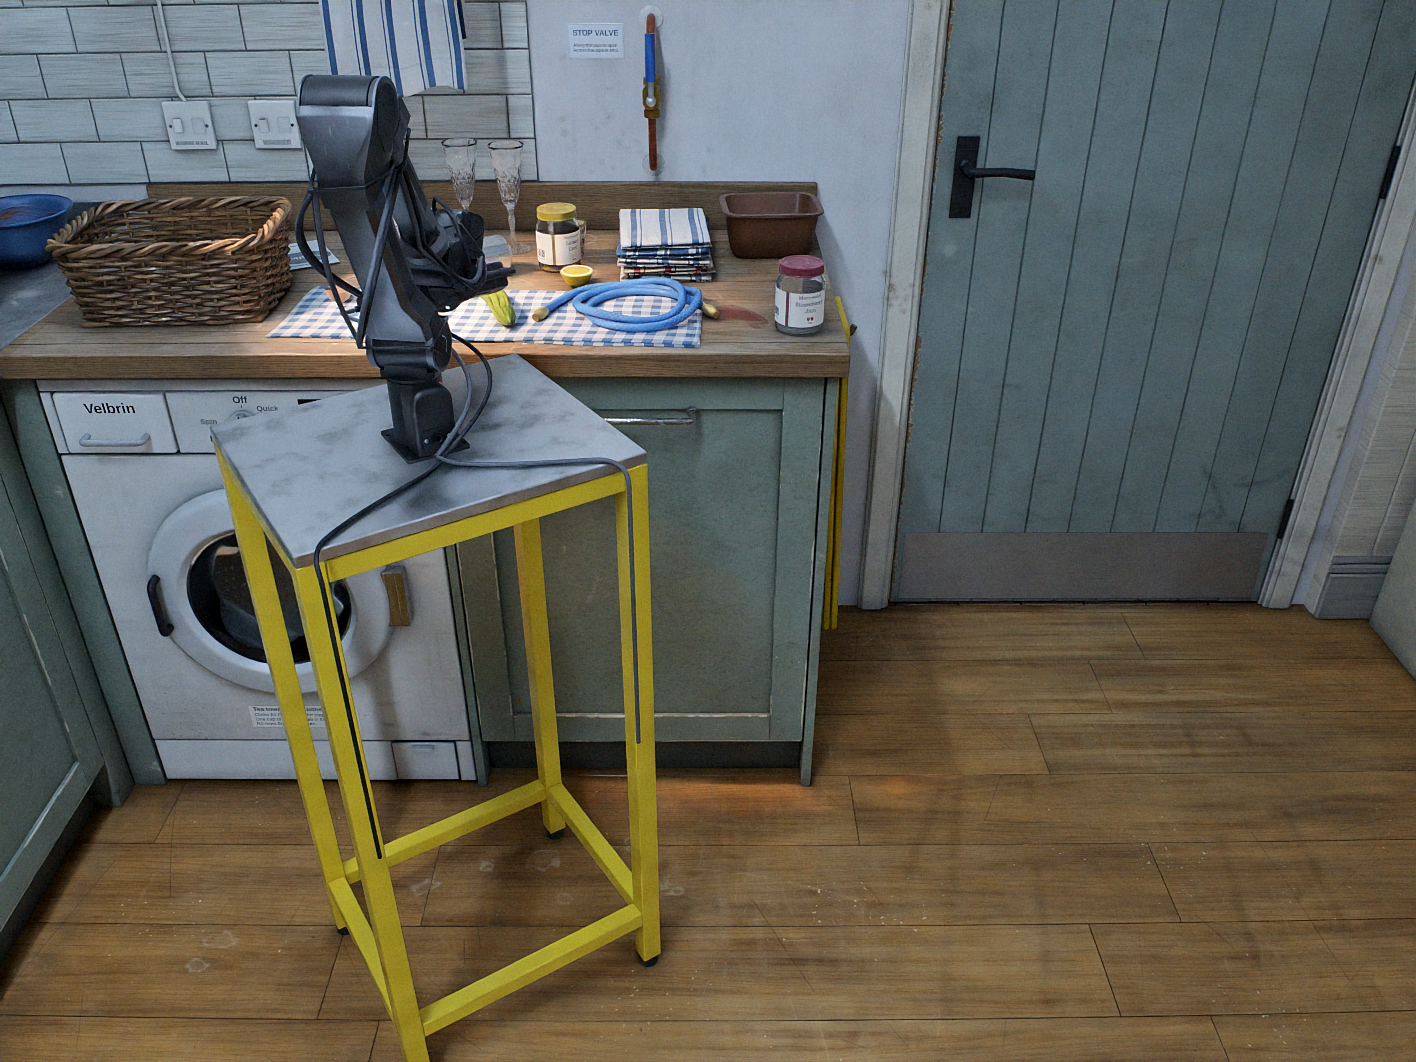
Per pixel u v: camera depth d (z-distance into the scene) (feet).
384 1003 5.404
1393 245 7.316
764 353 5.557
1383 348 7.764
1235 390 7.936
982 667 8.214
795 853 6.717
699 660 6.690
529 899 6.417
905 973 6.006
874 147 7.051
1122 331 7.704
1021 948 6.140
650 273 6.363
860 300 7.572
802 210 6.991
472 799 7.079
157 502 6.079
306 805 5.657
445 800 7.070
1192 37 6.724
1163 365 7.835
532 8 6.620
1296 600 8.872
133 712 6.844
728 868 6.618
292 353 5.541
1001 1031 5.709
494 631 6.539
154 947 6.109
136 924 6.237
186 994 5.861
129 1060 5.534
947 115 6.958
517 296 6.188
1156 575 8.742
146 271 5.630
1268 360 7.818
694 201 7.149
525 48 6.714
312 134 3.625
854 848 6.750
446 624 6.511
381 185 3.764
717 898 6.430
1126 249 7.405
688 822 6.924
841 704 7.864
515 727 6.918
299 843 6.758
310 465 4.359
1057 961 6.067
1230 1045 5.631
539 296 6.189
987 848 6.750
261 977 5.957
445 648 6.601
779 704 6.835
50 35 6.634
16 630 5.934
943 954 6.108
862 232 7.332
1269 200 7.237
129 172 7.060
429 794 7.113
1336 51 6.763
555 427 4.640
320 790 5.658
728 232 6.909
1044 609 8.827
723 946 6.151
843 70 6.812
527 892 6.459
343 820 6.919
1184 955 6.095
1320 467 8.176
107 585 6.358
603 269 6.596
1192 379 7.891
